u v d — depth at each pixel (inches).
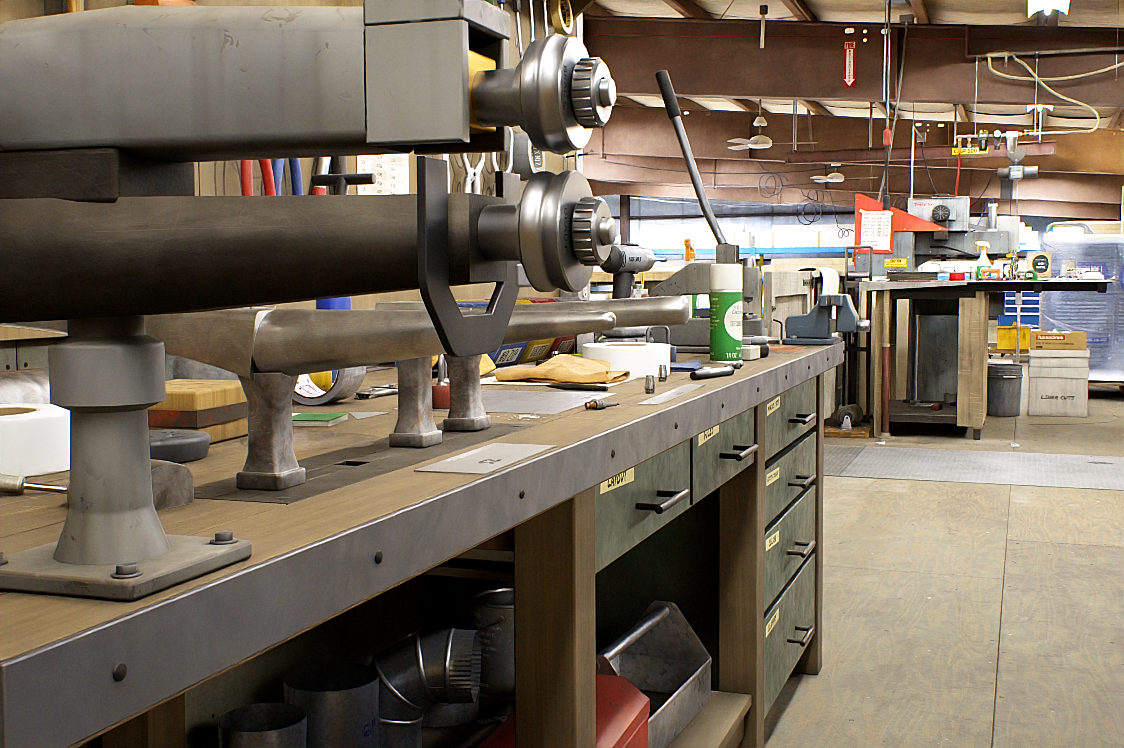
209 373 66.33
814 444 131.73
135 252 28.80
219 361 43.04
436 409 68.14
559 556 60.88
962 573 180.31
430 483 44.19
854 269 414.08
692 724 96.76
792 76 431.66
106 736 70.38
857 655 141.87
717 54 439.57
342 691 80.03
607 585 110.48
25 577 29.21
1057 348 373.24
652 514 74.25
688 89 443.69
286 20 27.49
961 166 689.53
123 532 30.31
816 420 133.01
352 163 95.73
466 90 26.24
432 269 25.48
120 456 30.36
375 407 69.58
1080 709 124.62
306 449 53.02
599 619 110.93
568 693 61.19
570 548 60.67
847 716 122.49
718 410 79.74
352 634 99.88
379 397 75.23
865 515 223.26
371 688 81.56
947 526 213.52
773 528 110.73
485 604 102.88
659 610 101.93
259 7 27.99
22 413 49.56
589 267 27.47
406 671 88.68
